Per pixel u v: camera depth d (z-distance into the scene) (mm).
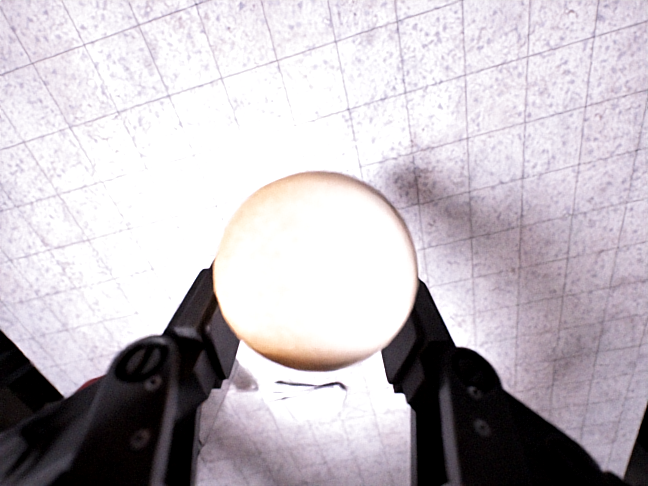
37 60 313
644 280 422
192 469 53
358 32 299
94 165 360
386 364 79
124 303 451
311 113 332
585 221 384
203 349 58
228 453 616
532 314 450
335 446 601
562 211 379
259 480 659
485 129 337
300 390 508
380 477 648
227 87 322
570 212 379
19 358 1389
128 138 346
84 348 492
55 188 373
